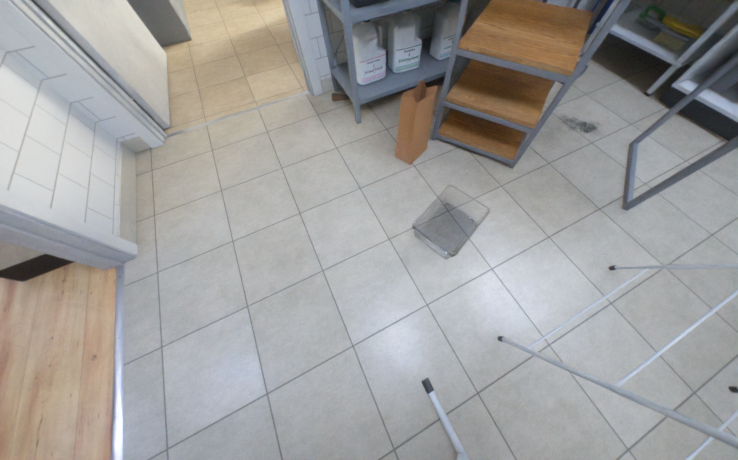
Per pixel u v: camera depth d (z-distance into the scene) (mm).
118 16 1342
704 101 1262
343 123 1402
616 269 940
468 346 841
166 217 1120
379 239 1043
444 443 720
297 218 1103
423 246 1024
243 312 911
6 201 677
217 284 964
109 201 1022
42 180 802
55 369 834
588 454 702
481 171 1211
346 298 927
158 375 819
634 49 1706
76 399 791
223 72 1678
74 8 1019
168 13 1734
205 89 1588
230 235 1068
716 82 1277
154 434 744
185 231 1083
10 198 689
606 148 1266
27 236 743
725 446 704
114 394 793
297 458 711
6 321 913
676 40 1335
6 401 793
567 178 1178
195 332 881
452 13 1256
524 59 838
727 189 1128
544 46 865
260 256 1018
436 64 1421
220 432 743
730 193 1117
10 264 905
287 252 1024
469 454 707
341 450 717
